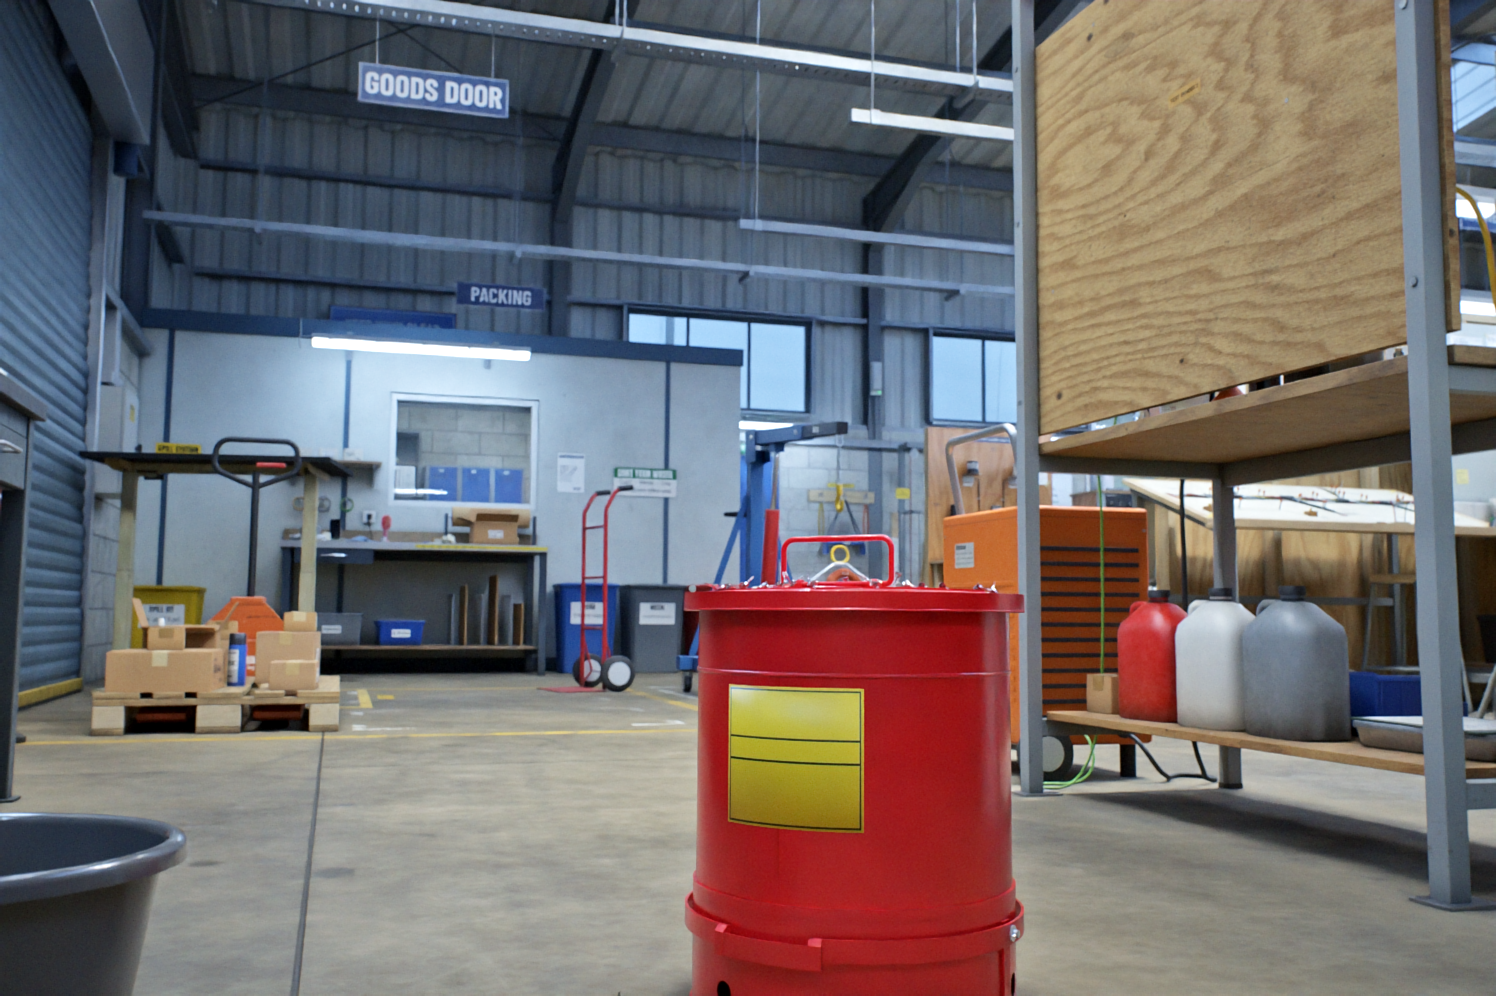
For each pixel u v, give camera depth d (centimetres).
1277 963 164.8
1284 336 242.8
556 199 1341.6
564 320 1333.0
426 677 883.1
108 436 769.9
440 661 976.6
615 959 163.9
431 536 980.2
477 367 1004.2
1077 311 311.8
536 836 254.1
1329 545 699.0
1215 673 270.9
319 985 151.7
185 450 937.9
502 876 215.2
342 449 970.2
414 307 1309.9
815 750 133.5
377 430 978.6
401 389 986.3
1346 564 701.1
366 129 1311.5
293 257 1280.6
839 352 1440.7
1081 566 354.3
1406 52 211.9
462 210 1333.7
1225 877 219.4
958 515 393.1
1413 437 207.5
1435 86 210.6
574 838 252.1
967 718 136.7
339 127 1304.0
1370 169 223.9
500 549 921.3
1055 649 349.9
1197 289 268.1
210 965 160.0
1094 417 303.1
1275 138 247.2
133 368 910.8
